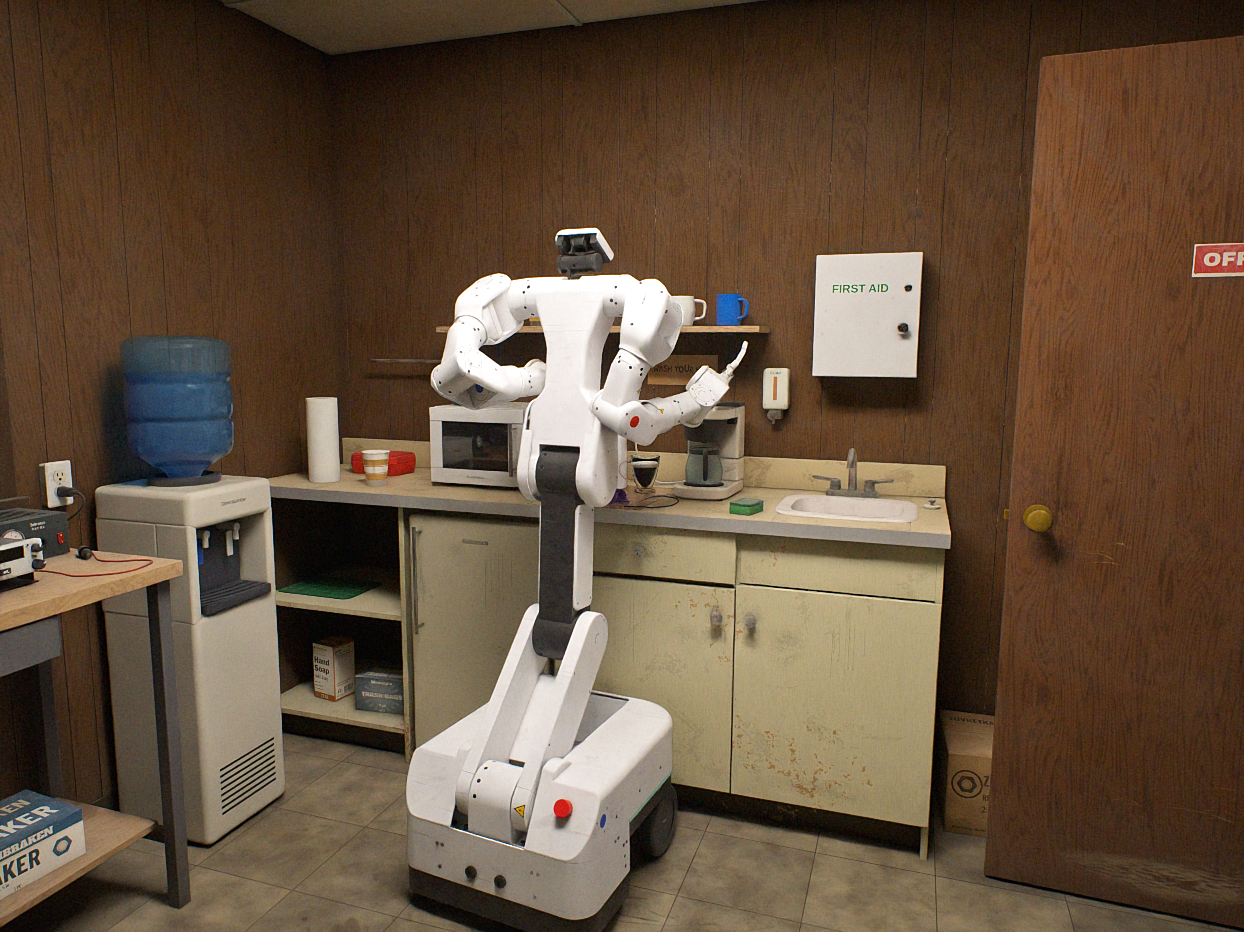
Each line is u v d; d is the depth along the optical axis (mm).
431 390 3206
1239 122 1832
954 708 2729
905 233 2599
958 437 2623
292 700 3031
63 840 1914
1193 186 1876
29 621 1660
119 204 2372
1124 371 1967
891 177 2592
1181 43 1851
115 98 2344
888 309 2520
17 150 2099
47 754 2177
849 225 2648
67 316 2244
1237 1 2261
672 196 2817
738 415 2664
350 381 3318
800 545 2305
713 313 2821
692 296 2691
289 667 3127
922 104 2538
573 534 2155
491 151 3005
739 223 2760
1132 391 1966
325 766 2800
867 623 2253
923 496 2660
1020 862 2187
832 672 2300
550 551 2187
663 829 2315
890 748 2275
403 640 2767
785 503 2507
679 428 2909
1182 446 1944
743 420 2720
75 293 2262
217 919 2053
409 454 3084
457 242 3093
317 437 2858
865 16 2559
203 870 2244
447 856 2023
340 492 2730
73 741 2321
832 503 2611
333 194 3227
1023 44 2434
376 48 3088
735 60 2697
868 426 2706
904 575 2226
